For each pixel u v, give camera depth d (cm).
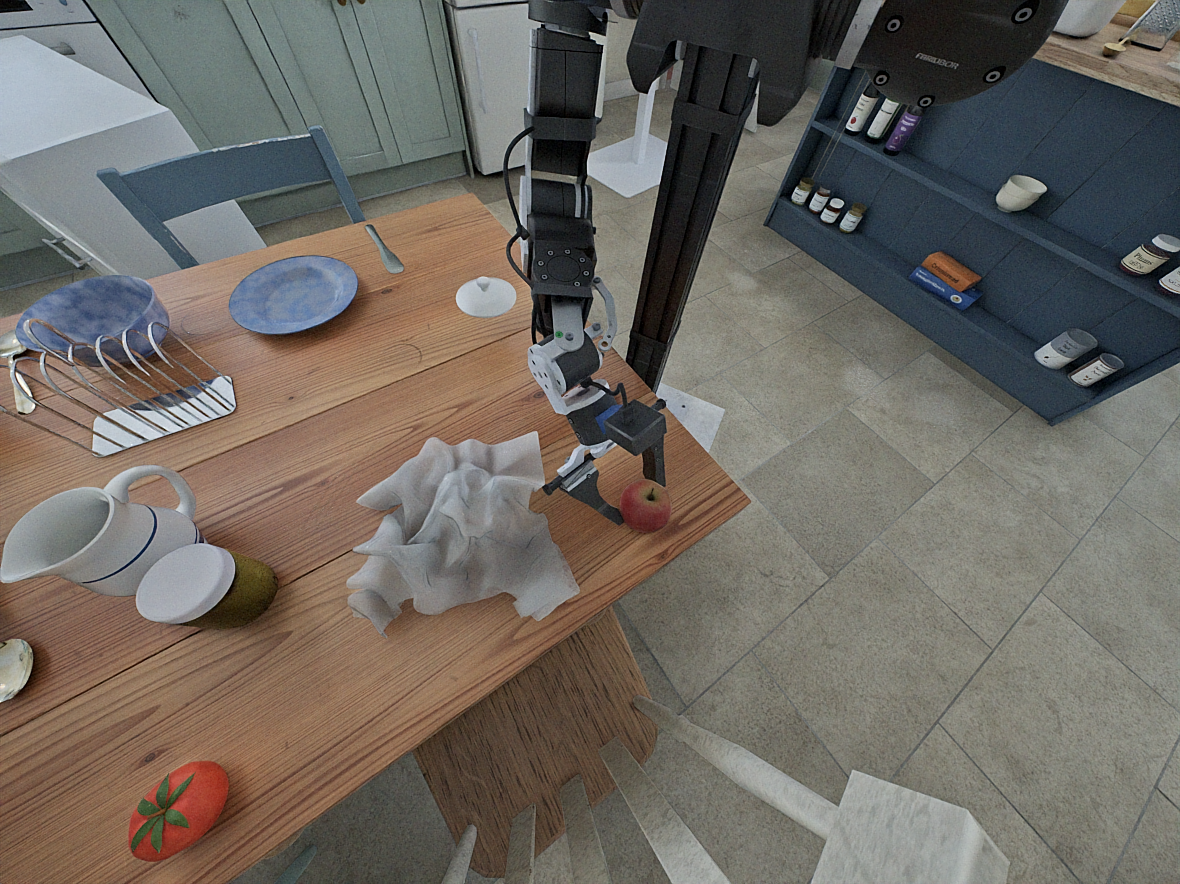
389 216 78.5
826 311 186.3
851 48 28.4
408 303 66.1
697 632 111.7
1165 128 115.7
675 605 115.1
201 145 161.5
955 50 26.4
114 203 95.8
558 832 56.2
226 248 118.3
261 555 44.1
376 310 64.8
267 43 152.9
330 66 165.9
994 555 128.3
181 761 34.8
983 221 156.3
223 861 31.8
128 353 43.2
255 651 39.3
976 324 162.8
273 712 36.9
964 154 152.3
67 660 38.1
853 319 184.4
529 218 42.2
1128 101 118.6
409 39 173.2
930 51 27.0
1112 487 144.2
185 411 52.7
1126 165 123.9
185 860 31.7
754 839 90.0
